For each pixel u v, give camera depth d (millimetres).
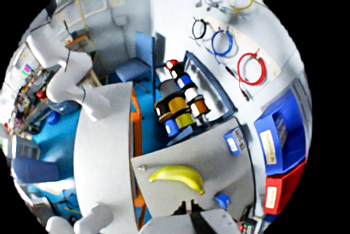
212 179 262
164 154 307
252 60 184
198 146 317
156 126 1283
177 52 745
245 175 245
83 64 251
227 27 193
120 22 805
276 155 60
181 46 641
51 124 1199
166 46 899
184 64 653
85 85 341
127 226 260
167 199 239
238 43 198
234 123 354
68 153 1047
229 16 142
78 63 228
